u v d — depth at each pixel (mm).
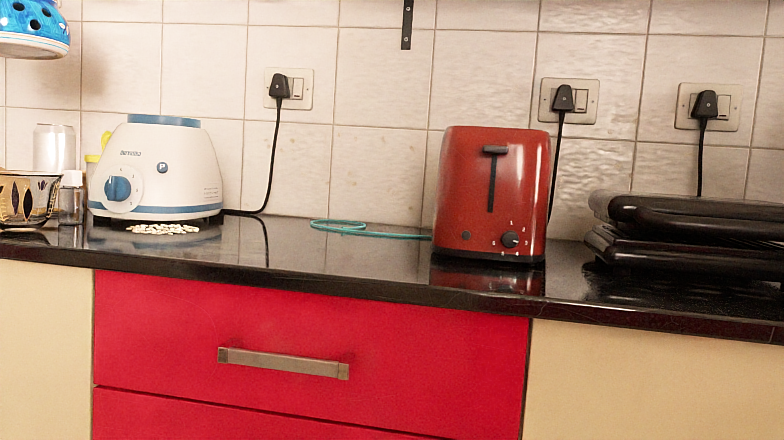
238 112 1239
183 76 1257
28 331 764
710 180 1074
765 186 1058
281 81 1176
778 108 1043
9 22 844
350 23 1177
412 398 671
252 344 704
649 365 618
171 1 1247
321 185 1218
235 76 1234
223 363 671
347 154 1202
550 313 612
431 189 1175
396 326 668
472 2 1128
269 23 1210
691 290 703
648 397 621
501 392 651
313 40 1195
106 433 754
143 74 1274
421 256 824
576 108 1096
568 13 1097
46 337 759
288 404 702
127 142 955
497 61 1129
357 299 674
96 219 982
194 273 686
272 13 1207
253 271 672
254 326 701
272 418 707
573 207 1125
